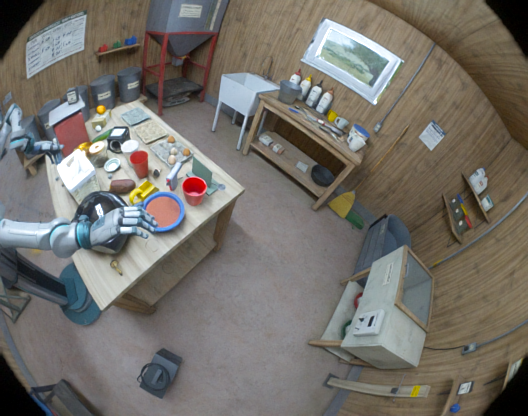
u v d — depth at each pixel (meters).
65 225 0.247
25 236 0.156
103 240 0.292
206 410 0.770
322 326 1.464
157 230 0.629
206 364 1.025
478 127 0.900
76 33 0.631
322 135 1.629
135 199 0.734
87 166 0.587
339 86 1.726
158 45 1.896
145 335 0.992
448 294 0.912
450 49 0.612
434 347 0.682
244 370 1.076
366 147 1.866
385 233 1.815
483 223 0.866
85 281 0.461
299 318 1.459
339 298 1.680
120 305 0.593
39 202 1.026
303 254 1.852
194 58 2.511
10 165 0.821
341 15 1.148
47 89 0.820
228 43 2.052
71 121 0.583
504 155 0.698
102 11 0.682
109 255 0.562
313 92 1.838
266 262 1.682
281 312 1.451
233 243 1.686
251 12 1.573
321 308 1.569
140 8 1.094
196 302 1.290
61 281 0.747
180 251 1.290
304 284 1.666
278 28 1.603
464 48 0.403
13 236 0.125
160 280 1.120
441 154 1.388
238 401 0.892
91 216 0.499
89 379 0.511
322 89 1.860
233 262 1.584
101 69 1.430
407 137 1.576
